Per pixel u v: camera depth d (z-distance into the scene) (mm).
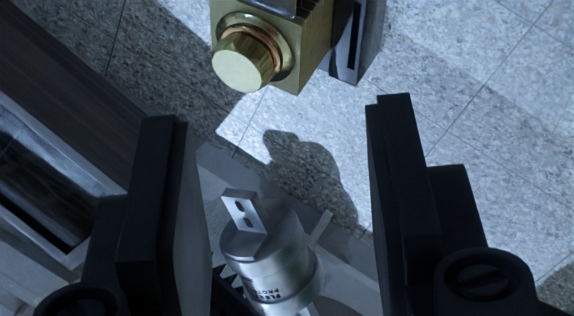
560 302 1994
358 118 1882
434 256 139
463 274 134
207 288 176
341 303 2165
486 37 1606
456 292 134
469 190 158
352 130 1914
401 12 1650
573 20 1509
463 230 150
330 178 2051
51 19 2105
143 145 162
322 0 264
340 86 1842
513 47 1596
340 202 2093
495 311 127
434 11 1617
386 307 157
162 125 166
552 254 1903
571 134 1669
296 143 2021
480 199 1886
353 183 2028
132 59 2074
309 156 2031
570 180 1745
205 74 1998
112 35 2048
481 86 1684
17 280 568
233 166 2149
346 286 2113
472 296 131
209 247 183
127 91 2162
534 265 1950
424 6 1619
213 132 2124
